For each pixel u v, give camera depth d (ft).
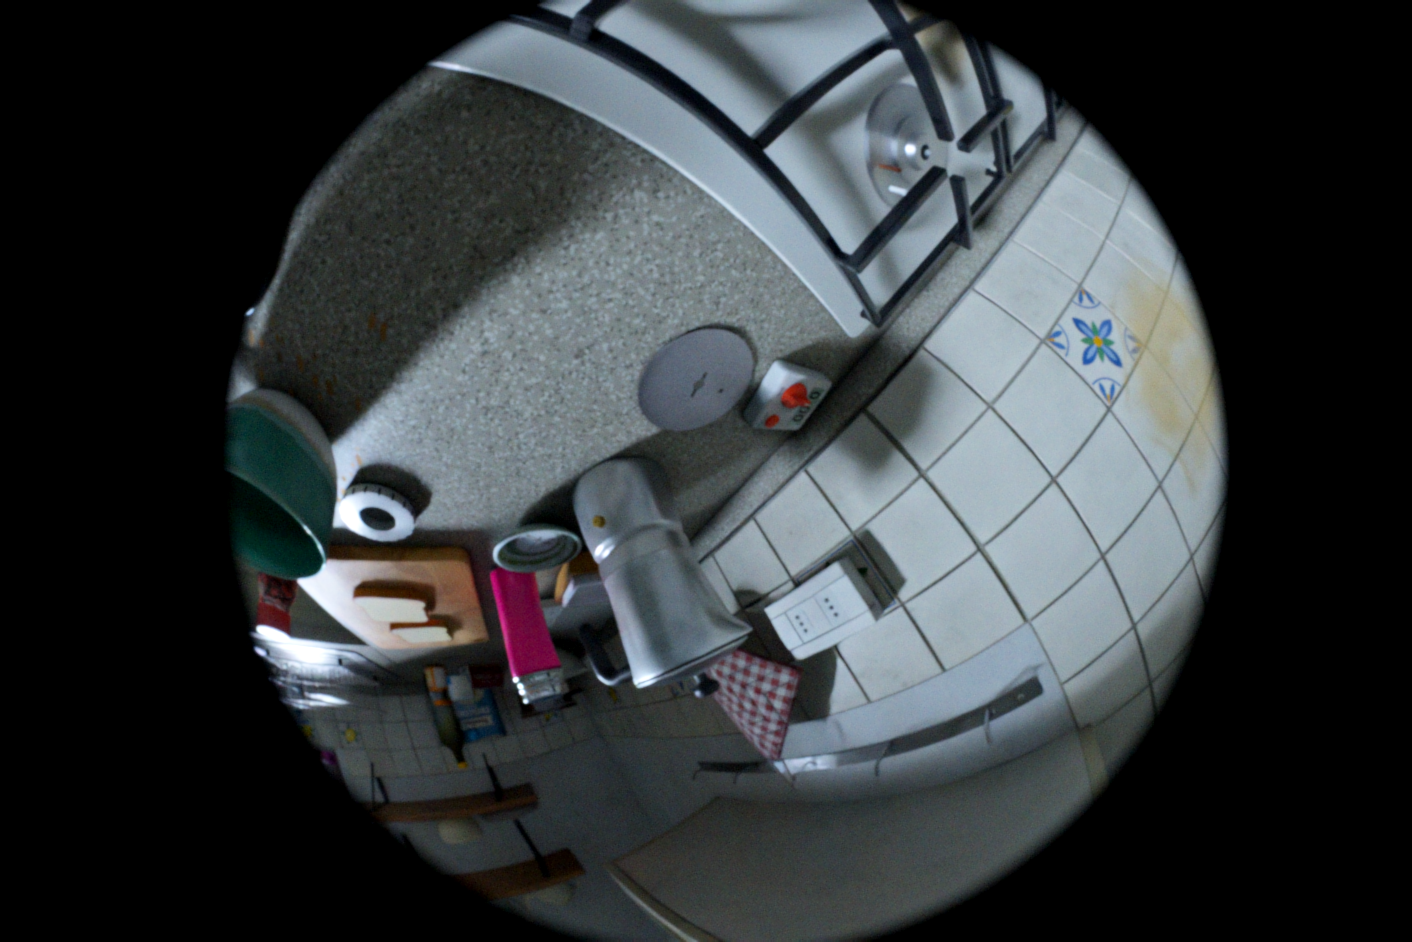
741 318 0.654
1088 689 0.288
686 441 0.921
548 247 0.343
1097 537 0.418
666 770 1.700
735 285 0.574
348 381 0.242
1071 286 0.441
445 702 1.215
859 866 0.317
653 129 0.247
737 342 0.699
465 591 0.815
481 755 1.485
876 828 0.492
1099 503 0.426
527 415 0.565
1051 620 0.484
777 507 1.251
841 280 0.659
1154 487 0.259
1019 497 0.634
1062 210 0.359
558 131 0.198
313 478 0.171
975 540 0.730
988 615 0.646
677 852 0.689
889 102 0.245
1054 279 0.486
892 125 0.298
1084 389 0.468
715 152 0.313
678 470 1.022
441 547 0.662
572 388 0.581
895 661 0.829
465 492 0.601
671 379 0.695
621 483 0.770
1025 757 0.350
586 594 1.197
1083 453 0.479
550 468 0.716
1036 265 0.525
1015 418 0.653
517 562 0.869
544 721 2.294
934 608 0.779
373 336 0.240
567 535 0.920
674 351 0.635
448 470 0.527
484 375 0.441
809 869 0.391
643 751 1.937
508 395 0.504
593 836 1.381
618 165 0.287
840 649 0.982
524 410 0.551
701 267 0.507
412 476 0.467
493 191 0.223
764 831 0.756
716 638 0.577
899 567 0.887
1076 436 0.498
